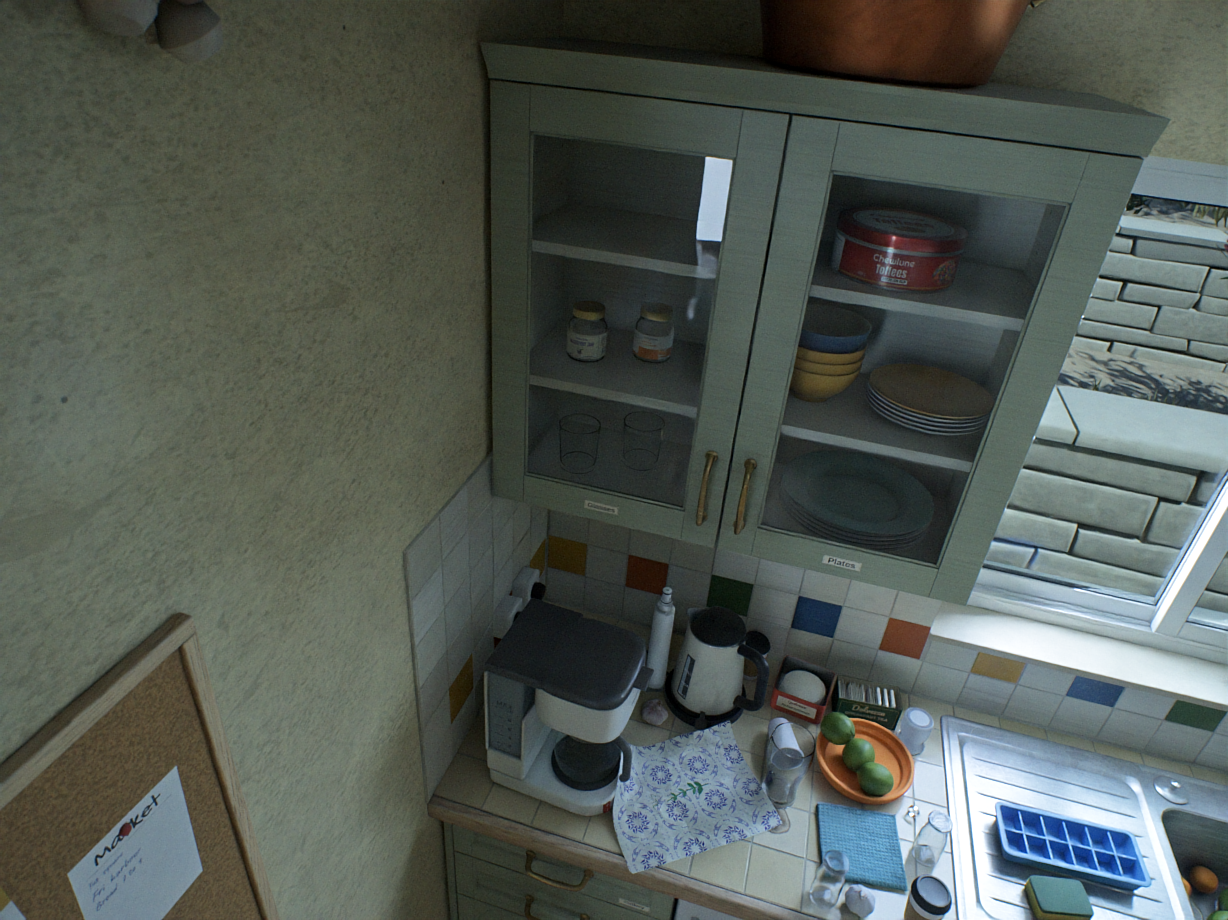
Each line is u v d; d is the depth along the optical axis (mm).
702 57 1093
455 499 1266
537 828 1417
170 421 655
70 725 596
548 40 1167
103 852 662
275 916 958
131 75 550
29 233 503
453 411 1206
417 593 1203
